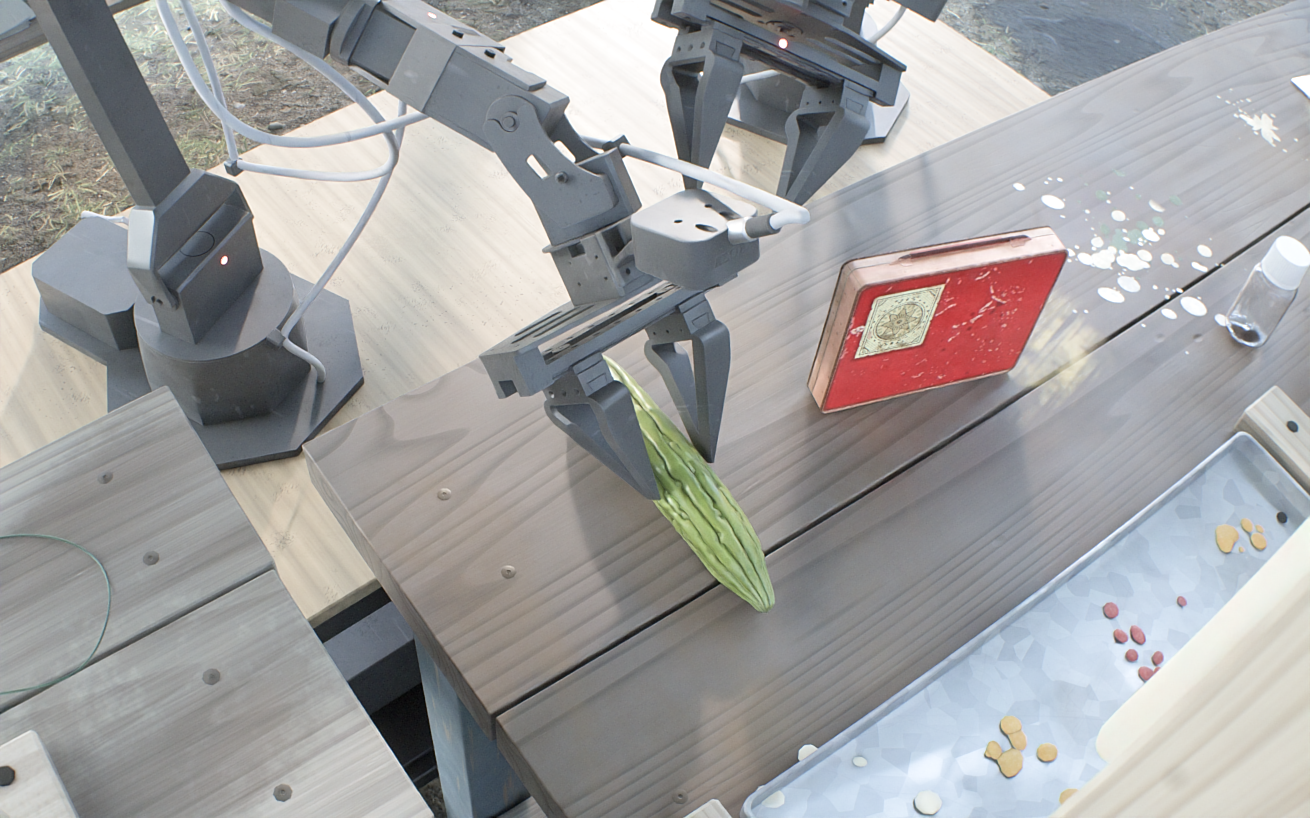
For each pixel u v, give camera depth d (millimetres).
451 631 635
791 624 640
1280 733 176
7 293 996
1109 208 833
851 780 588
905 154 1110
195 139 1930
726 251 528
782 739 604
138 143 752
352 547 861
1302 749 172
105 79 713
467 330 974
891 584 654
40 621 521
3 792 464
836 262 789
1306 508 674
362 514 674
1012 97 1172
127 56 722
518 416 713
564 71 1166
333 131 1111
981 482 693
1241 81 947
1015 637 632
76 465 568
